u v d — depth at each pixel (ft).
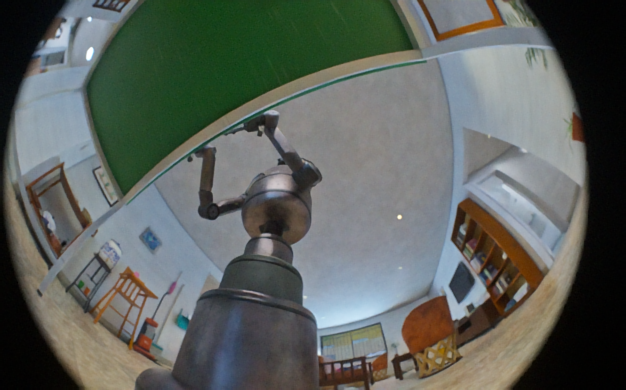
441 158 6.652
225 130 1.654
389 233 8.713
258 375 0.570
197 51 1.253
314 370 0.776
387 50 1.216
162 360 3.277
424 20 3.599
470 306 4.684
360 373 4.389
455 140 5.955
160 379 0.301
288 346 0.825
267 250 1.898
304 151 6.902
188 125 1.621
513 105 1.778
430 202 7.778
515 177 4.072
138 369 0.888
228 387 0.445
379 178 7.292
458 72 3.783
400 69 5.126
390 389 2.288
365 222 8.374
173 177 7.580
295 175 2.419
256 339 0.794
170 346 4.229
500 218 3.606
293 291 1.451
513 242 2.556
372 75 5.400
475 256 4.798
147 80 1.329
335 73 1.290
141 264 5.342
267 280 1.394
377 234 8.737
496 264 3.601
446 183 7.229
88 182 3.590
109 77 1.173
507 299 2.108
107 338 1.146
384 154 6.796
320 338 14.597
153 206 7.307
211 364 0.564
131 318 3.393
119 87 1.292
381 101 5.834
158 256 6.516
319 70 1.379
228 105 1.540
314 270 10.124
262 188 2.835
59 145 1.494
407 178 7.227
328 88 5.773
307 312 1.195
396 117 6.058
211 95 1.487
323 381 4.473
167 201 8.270
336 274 10.315
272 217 2.682
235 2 1.008
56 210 1.658
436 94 5.342
